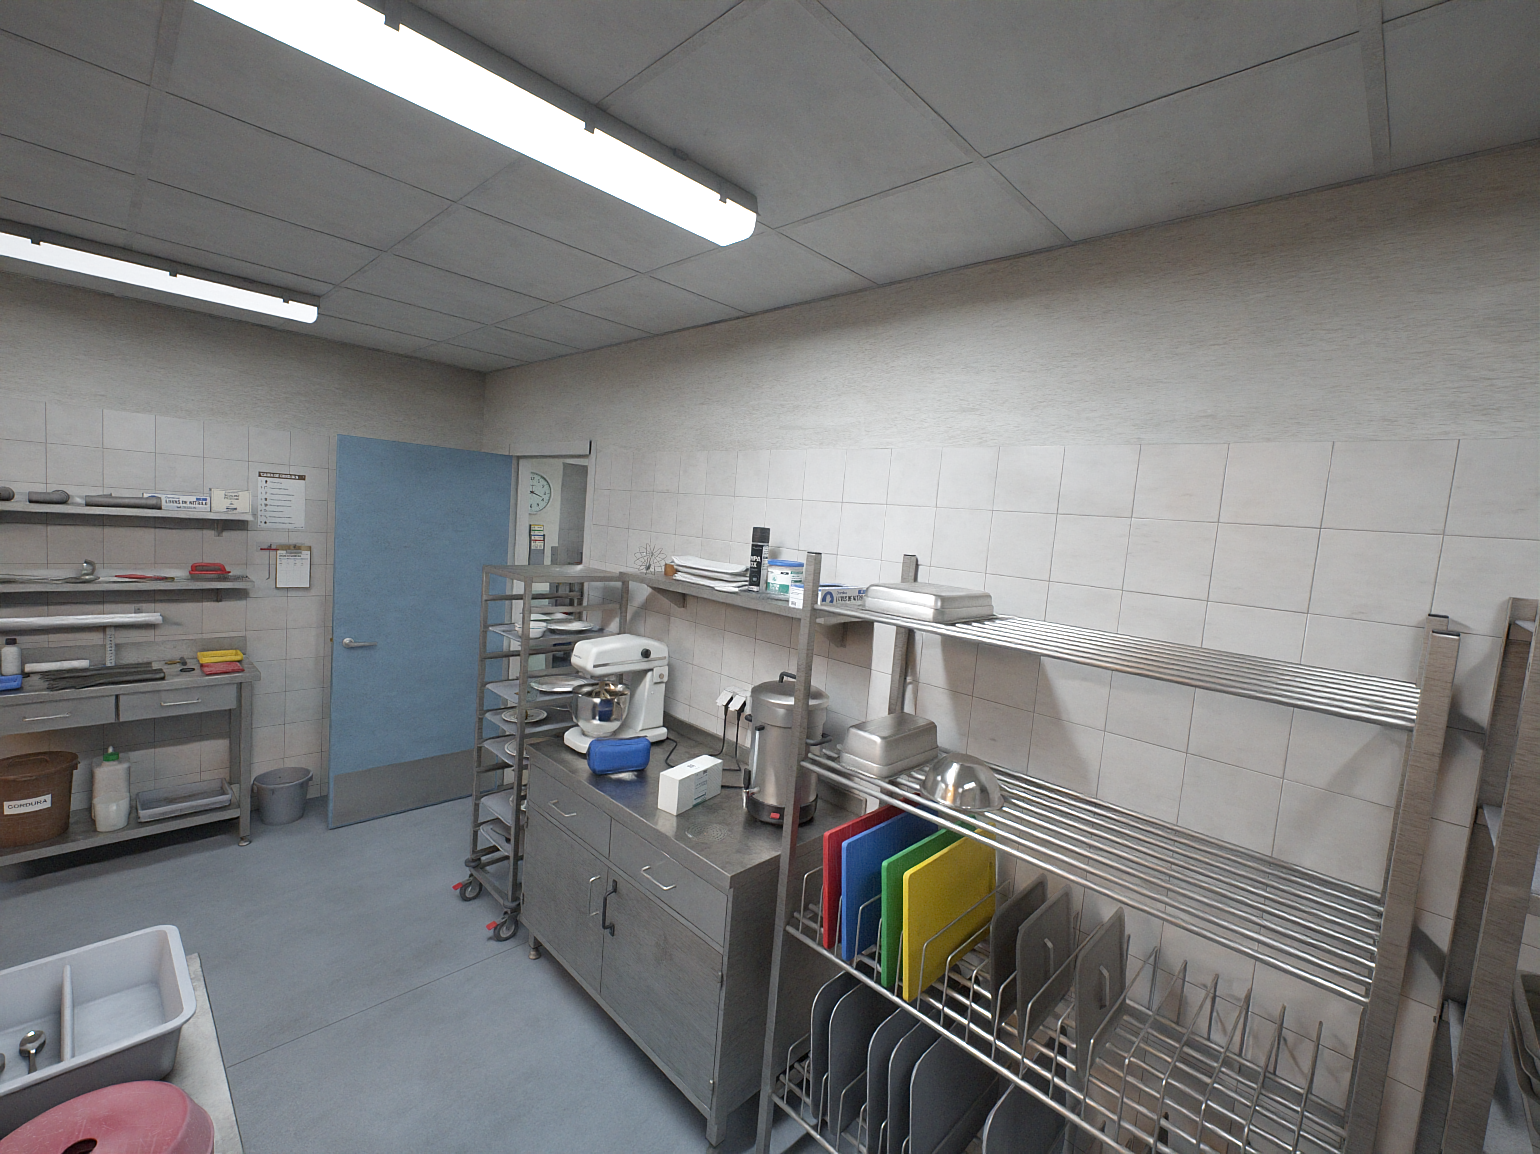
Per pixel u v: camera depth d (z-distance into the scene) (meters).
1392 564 1.309
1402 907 0.945
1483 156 1.222
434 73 1.086
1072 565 1.735
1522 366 1.190
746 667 2.595
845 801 2.227
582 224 1.850
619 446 3.207
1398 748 1.304
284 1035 2.202
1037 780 1.765
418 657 3.727
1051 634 1.550
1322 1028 1.386
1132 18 0.971
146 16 1.138
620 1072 2.163
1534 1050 0.952
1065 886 1.618
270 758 3.694
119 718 2.928
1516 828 0.902
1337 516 1.367
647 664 2.670
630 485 3.144
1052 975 1.566
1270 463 1.444
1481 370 1.225
